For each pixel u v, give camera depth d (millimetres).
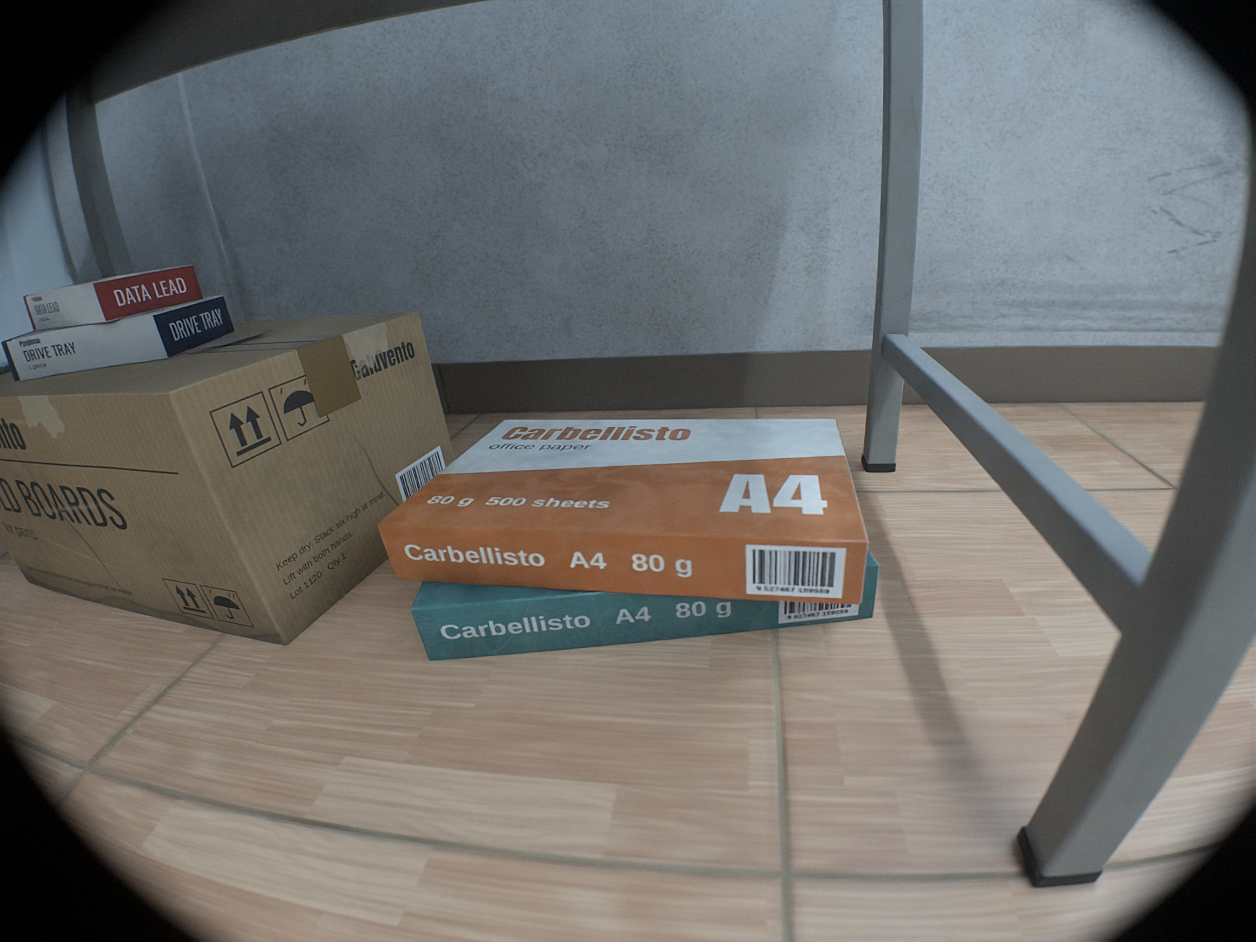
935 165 695
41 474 413
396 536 395
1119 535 220
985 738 313
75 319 423
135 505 397
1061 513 246
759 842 269
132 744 333
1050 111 647
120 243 634
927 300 771
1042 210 701
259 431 397
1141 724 178
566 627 399
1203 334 738
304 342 445
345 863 265
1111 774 191
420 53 699
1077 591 424
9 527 474
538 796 301
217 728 349
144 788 301
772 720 340
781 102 684
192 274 477
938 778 293
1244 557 145
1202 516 153
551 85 704
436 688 380
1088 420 737
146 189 817
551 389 887
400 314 547
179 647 425
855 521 357
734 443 484
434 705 366
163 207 828
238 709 365
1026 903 224
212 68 725
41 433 389
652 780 307
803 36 647
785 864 258
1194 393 769
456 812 293
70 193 830
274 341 464
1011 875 238
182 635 439
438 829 284
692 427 525
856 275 768
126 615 465
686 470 441
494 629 395
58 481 410
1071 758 217
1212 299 716
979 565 467
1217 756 274
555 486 430
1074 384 788
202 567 406
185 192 814
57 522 438
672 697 362
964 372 801
